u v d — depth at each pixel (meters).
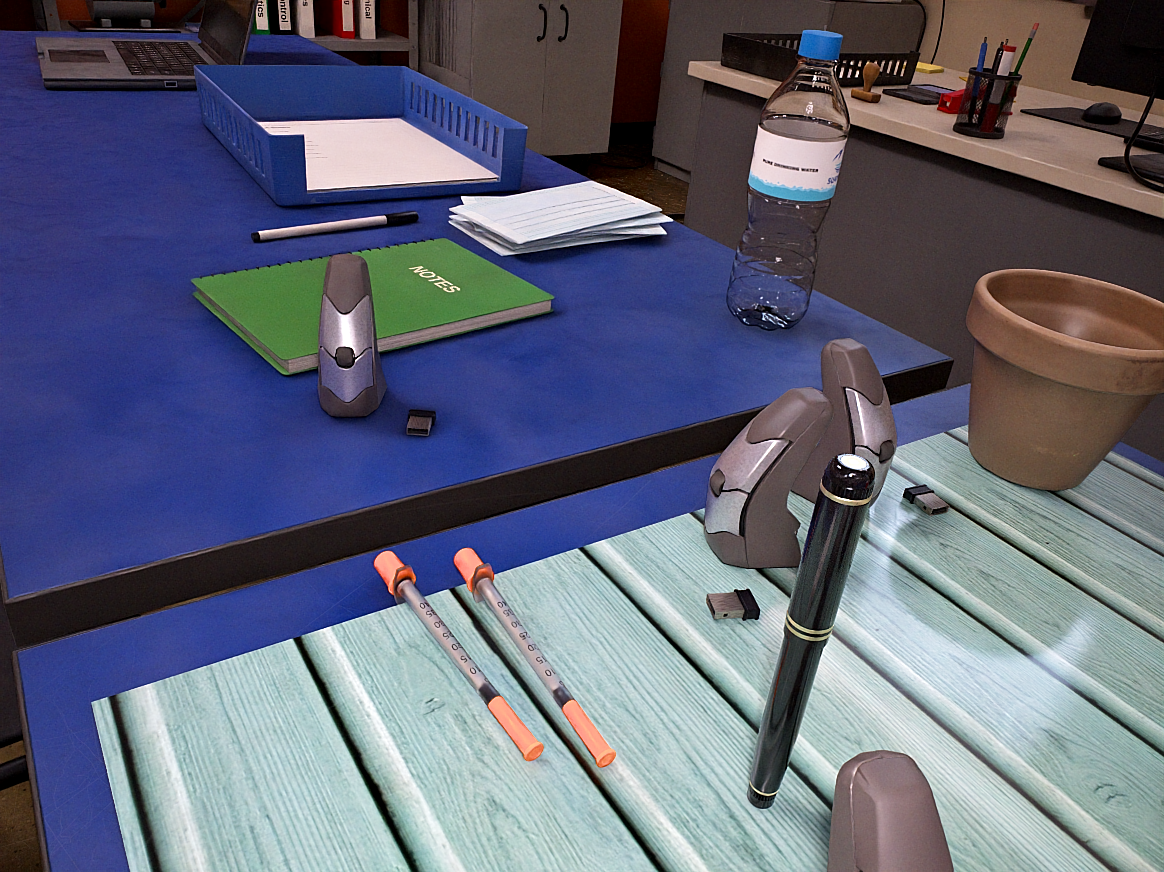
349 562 0.406
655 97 4.551
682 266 0.789
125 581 0.390
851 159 1.705
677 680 0.360
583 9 3.463
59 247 0.698
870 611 0.408
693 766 0.325
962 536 0.466
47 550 0.395
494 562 0.415
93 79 1.167
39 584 0.376
